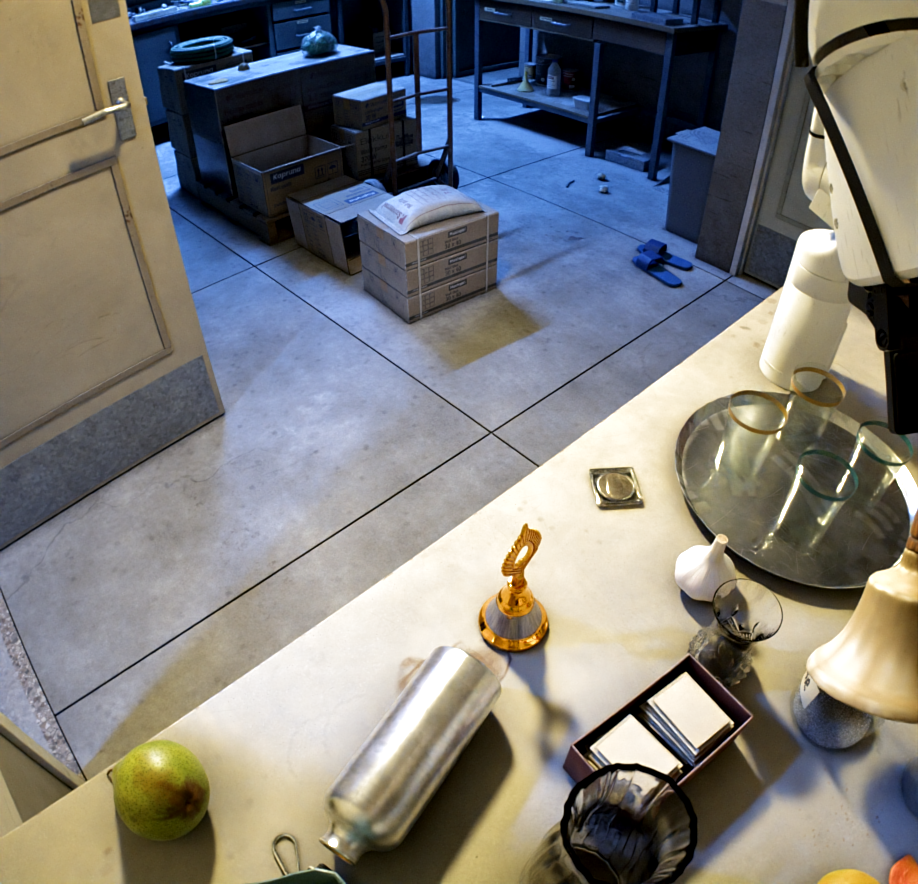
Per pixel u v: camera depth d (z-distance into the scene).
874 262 0.271
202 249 2.931
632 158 3.596
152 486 1.871
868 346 0.927
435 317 2.484
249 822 0.467
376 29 4.938
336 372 2.247
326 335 2.404
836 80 0.262
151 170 1.506
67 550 1.694
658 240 2.971
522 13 3.513
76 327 1.566
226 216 3.185
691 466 0.741
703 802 0.478
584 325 2.450
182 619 1.554
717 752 0.471
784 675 0.555
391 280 2.414
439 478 1.898
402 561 1.692
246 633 1.533
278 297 2.601
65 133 1.296
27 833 0.441
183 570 1.660
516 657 0.578
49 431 1.642
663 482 0.728
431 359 2.296
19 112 1.191
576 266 2.772
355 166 3.105
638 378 2.226
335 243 2.643
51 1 1.106
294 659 0.574
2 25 1.060
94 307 1.578
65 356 1.580
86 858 0.433
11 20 1.068
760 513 0.690
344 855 0.413
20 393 1.526
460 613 0.611
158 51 3.726
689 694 0.499
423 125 4.166
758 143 2.351
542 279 2.689
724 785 0.486
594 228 3.042
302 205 2.675
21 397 1.534
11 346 1.450
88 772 1.258
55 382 1.591
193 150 3.179
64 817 0.455
